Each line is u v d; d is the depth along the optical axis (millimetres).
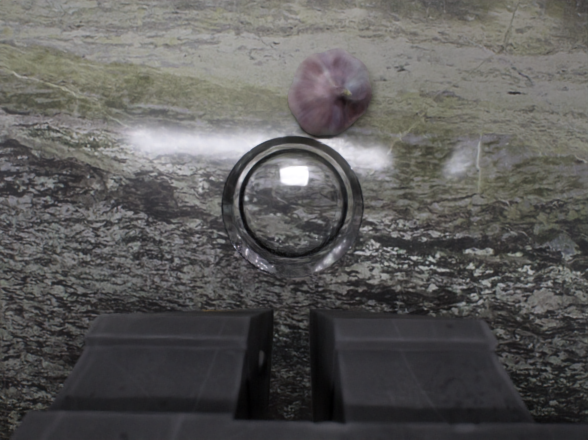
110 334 63
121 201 309
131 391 56
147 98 302
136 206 309
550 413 320
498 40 297
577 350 316
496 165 305
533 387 319
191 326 65
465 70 299
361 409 54
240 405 59
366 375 59
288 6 296
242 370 61
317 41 298
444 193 307
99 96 302
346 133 304
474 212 308
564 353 316
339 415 60
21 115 304
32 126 304
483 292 313
